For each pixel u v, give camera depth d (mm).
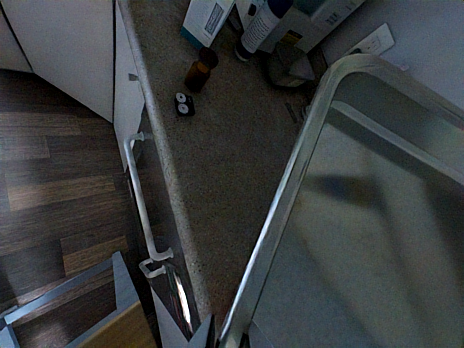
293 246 144
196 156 362
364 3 556
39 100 975
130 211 1063
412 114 158
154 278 737
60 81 886
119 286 433
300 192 152
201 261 313
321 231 152
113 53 624
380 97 155
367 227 163
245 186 411
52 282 835
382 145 180
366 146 175
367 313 151
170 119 351
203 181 356
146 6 389
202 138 381
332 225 155
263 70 578
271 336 131
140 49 356
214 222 346
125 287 410
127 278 464
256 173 441
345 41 603
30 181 877
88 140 1041
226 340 89
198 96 404
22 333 762
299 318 137
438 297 169
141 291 996
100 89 816
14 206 833
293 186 108
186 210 322
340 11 535
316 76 671
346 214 160
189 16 385
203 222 334
